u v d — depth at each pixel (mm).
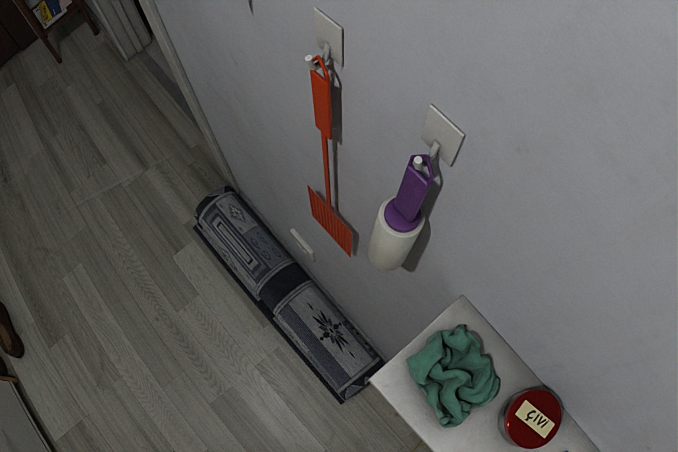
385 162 443
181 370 1454
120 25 1692
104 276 1563
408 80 314
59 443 1370
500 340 483
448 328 490
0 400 1235
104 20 1606
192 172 1678
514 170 281
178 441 1379
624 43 151
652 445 316
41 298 1543
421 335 489
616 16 145
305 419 1395
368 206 574
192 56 811
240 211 1504
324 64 381
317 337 1362
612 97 176
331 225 742
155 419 1403
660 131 162
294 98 529
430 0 236
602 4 147
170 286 1545
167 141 1725
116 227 1621
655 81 148
